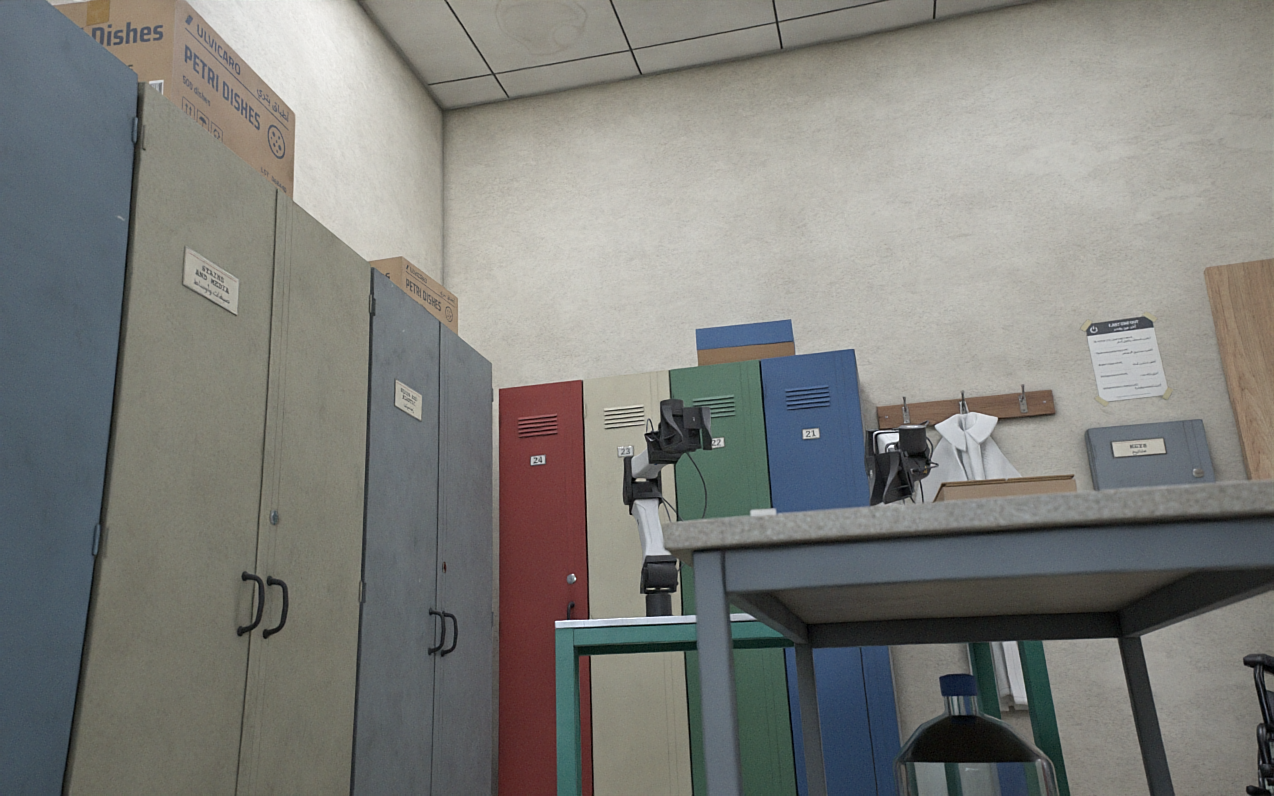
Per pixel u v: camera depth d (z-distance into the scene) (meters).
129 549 1.971
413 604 3.042
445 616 3.222
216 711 2.165
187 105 2.377
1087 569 1.177
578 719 2.691
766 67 4.637
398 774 2.867
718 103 4.644
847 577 1.229
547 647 3.685
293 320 2.580
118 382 2.000
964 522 1.193
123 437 1.985
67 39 1.985
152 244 2.123
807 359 3.746
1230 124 4.128
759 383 3.763
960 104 4.390
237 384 2.333
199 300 2.241
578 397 3.905
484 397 3.751
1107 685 3.716
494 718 4.154
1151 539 1.171
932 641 2.258
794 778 3.398
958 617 2.260
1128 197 4.138
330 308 2.759
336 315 2.785
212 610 2.178
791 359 3.760
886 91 4.479
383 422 2.975
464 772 3.275
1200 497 1.149
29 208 1.844
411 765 2.943
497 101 4.898
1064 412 3.978
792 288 4.343
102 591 1.901
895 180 4.366
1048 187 4.217
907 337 4.182
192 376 2.190
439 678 3.162
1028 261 4.157
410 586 3.034
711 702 1.222
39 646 1.766
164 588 2.049
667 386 3.838
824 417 3.678
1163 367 3.947
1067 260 4.125
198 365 2.213
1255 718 3.607
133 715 1.948
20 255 1.812
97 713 1.870
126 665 1.941
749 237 4.446
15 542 1.739
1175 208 4.089
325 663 2.564
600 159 4.705
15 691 1.717
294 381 2.554
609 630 2.422
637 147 4.679
